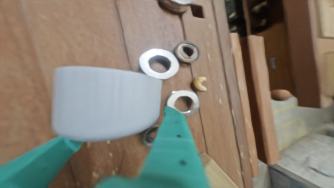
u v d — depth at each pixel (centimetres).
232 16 110.9
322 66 62.9
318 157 153.7
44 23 6.7
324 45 64.4
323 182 118.8
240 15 110.6
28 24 6.5
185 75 10.5
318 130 231.2
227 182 10.1
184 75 10.4
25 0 6.4
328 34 61.6
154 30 9.3
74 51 7.3
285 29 73.4
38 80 6.6
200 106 11.1
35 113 6.5
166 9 9.8
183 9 9.9
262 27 94.8
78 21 7.4
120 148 8.3
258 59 14.8
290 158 158.2
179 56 9.3
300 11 62.5
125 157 8.4
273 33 79.8
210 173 9.4
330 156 152.8
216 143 11.8
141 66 7.7
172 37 10.0
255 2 99.2
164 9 9.7
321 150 166.3
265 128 15.3
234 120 12.9
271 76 86.9
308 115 214.4
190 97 9.4
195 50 9.9
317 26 60.5
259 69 14.9
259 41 15.0
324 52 64.3
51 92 6.8
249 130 14.0
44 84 6.7
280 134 175.8
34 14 6.6
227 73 12.5
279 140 174.5
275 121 170.9
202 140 11.1
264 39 85.8
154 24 9.4
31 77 6.5
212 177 9.5
